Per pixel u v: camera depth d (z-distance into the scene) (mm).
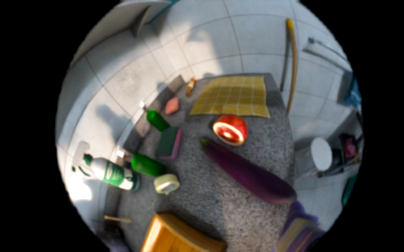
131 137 296
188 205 153
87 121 117
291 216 235
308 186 492
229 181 163
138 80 302
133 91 294
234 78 379
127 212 154
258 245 58
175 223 108
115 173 146
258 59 316
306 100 340
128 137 283
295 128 554
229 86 350
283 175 129
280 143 167
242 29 218
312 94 286
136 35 177
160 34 283
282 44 197
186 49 368
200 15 191
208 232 107
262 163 160
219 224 114
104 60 115
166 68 431
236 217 115
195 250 73
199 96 371
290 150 148
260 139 191
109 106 204
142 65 295
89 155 85
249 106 252
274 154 160
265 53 276
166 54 399
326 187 304
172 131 256
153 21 195
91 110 130
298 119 477
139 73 296
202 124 277
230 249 69
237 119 161
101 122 179
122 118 267
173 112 379
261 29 185
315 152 377
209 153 177
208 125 267
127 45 178
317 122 387
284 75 315
